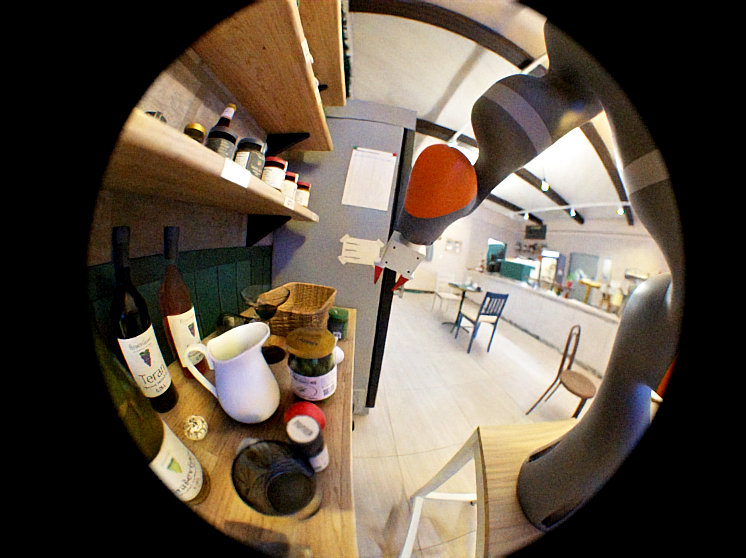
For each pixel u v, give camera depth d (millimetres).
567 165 1417
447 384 1395
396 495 422
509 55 383
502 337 2475
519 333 2649
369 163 700
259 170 248
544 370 1452
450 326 2825
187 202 208
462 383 1405
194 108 102
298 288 687
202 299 304
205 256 302
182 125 100
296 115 352
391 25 424
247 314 500
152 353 82
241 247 471
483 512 82
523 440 212
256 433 148
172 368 151
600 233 2113
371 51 737
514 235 5266
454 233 4918
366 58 829
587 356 1248
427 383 1406
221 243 372
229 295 433
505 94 111
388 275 810
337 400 273
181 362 148
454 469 292
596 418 70
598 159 840
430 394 1260
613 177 767
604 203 1373
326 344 245
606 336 1013
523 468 135
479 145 221
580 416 593
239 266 482
